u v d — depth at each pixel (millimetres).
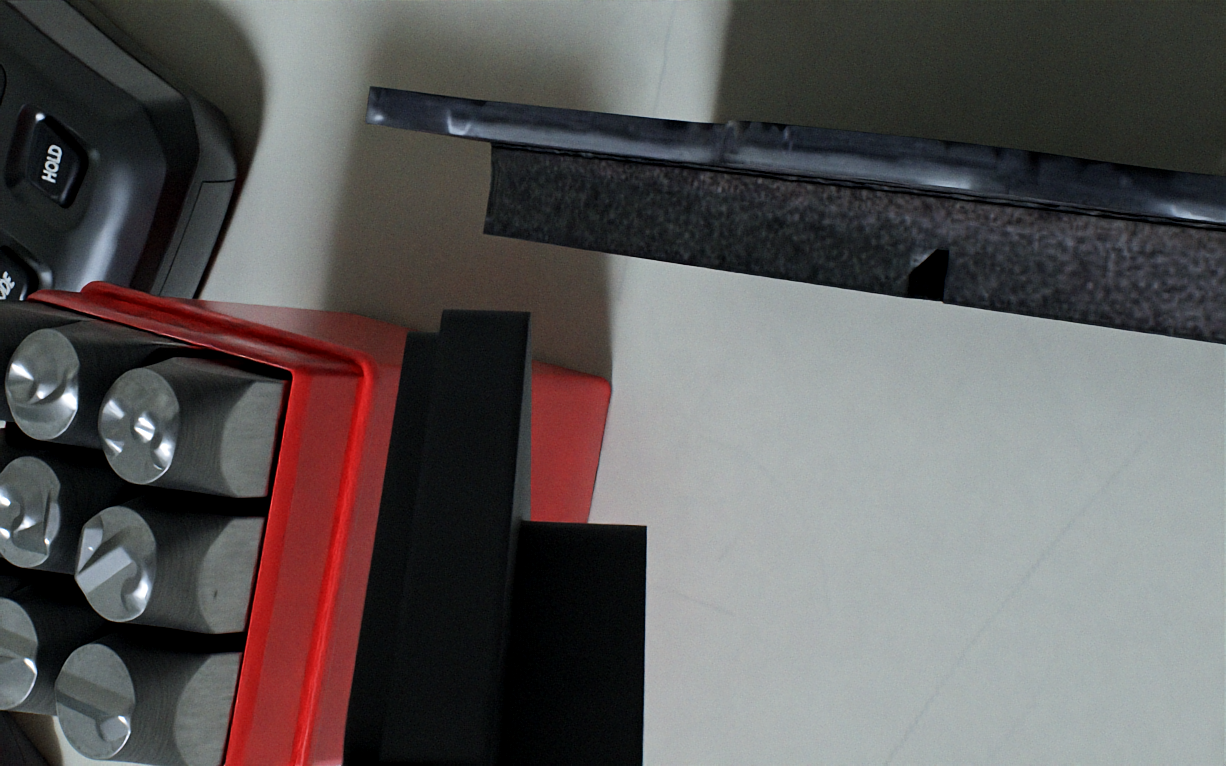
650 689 345
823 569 329
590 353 356
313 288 390
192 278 399
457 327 147
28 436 334
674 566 344
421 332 149
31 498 310
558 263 360
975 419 317
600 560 141
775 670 333
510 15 369
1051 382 310
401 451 139
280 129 397
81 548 303
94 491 310
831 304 331
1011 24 317
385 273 381
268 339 325
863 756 323
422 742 118
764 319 337
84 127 388
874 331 327
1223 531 295
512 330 146
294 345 322
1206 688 295
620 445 351
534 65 366
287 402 307
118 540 299
